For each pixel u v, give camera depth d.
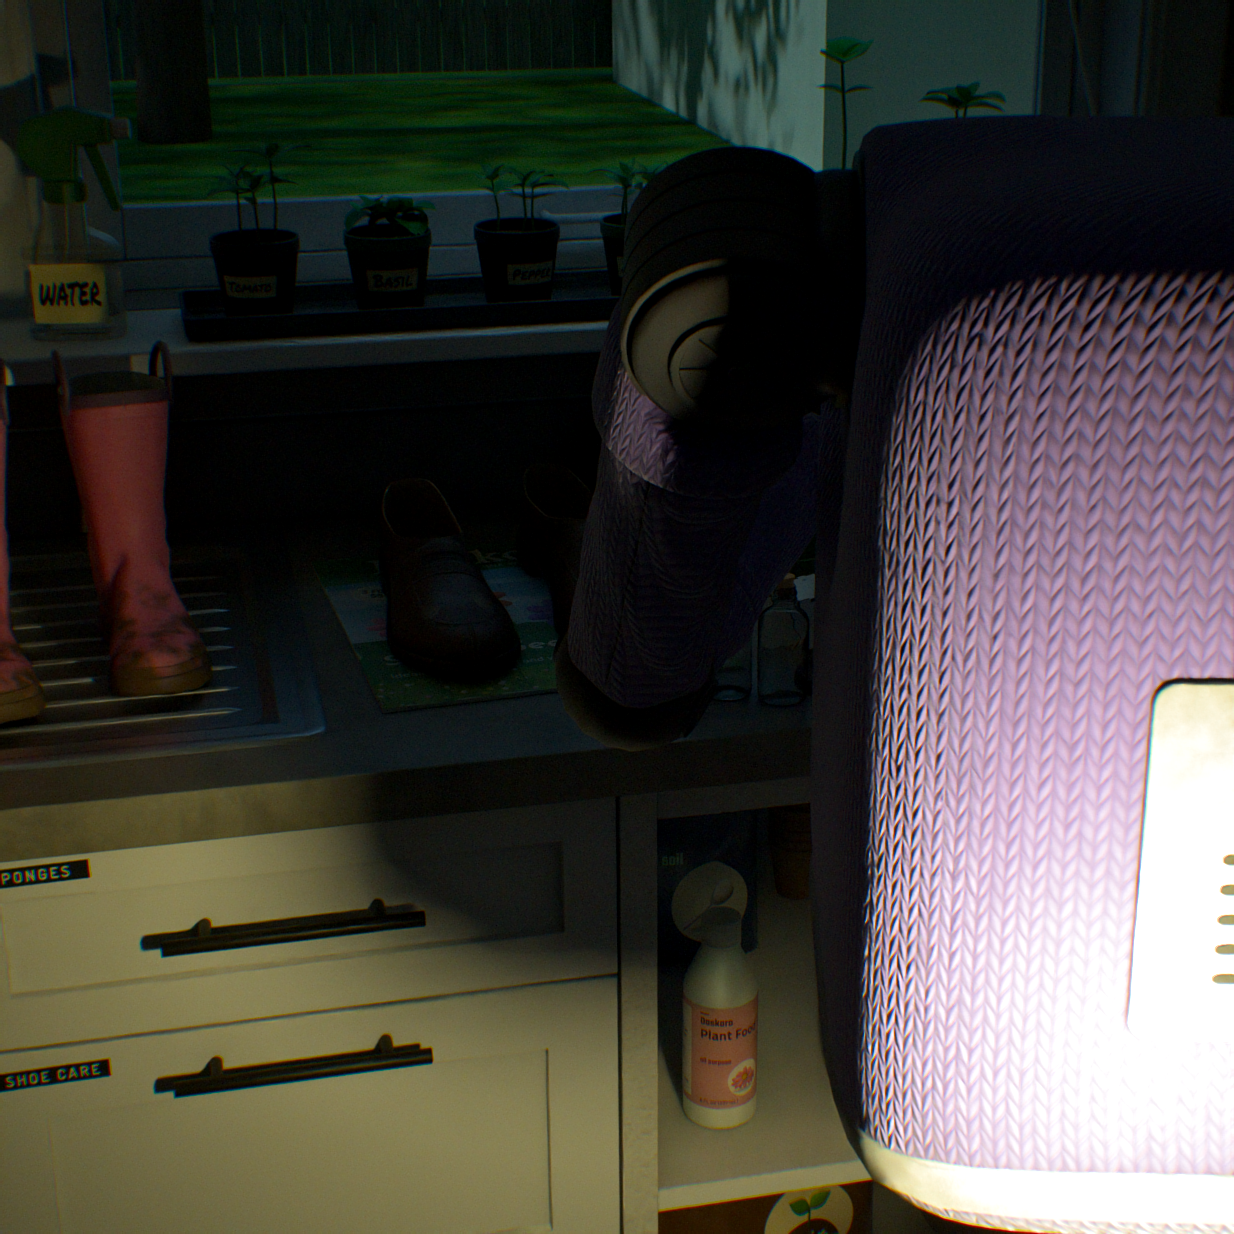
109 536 1.706
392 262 1.891
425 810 1.532
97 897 1.532
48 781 1.501
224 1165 1.632
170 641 1.646
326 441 2.043
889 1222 2.303
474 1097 1.664
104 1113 1.593
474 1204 1.698
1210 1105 0.861
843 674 0.869
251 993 1.578
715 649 1.229
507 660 1.670
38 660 1.721
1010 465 0.778
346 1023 1.606
